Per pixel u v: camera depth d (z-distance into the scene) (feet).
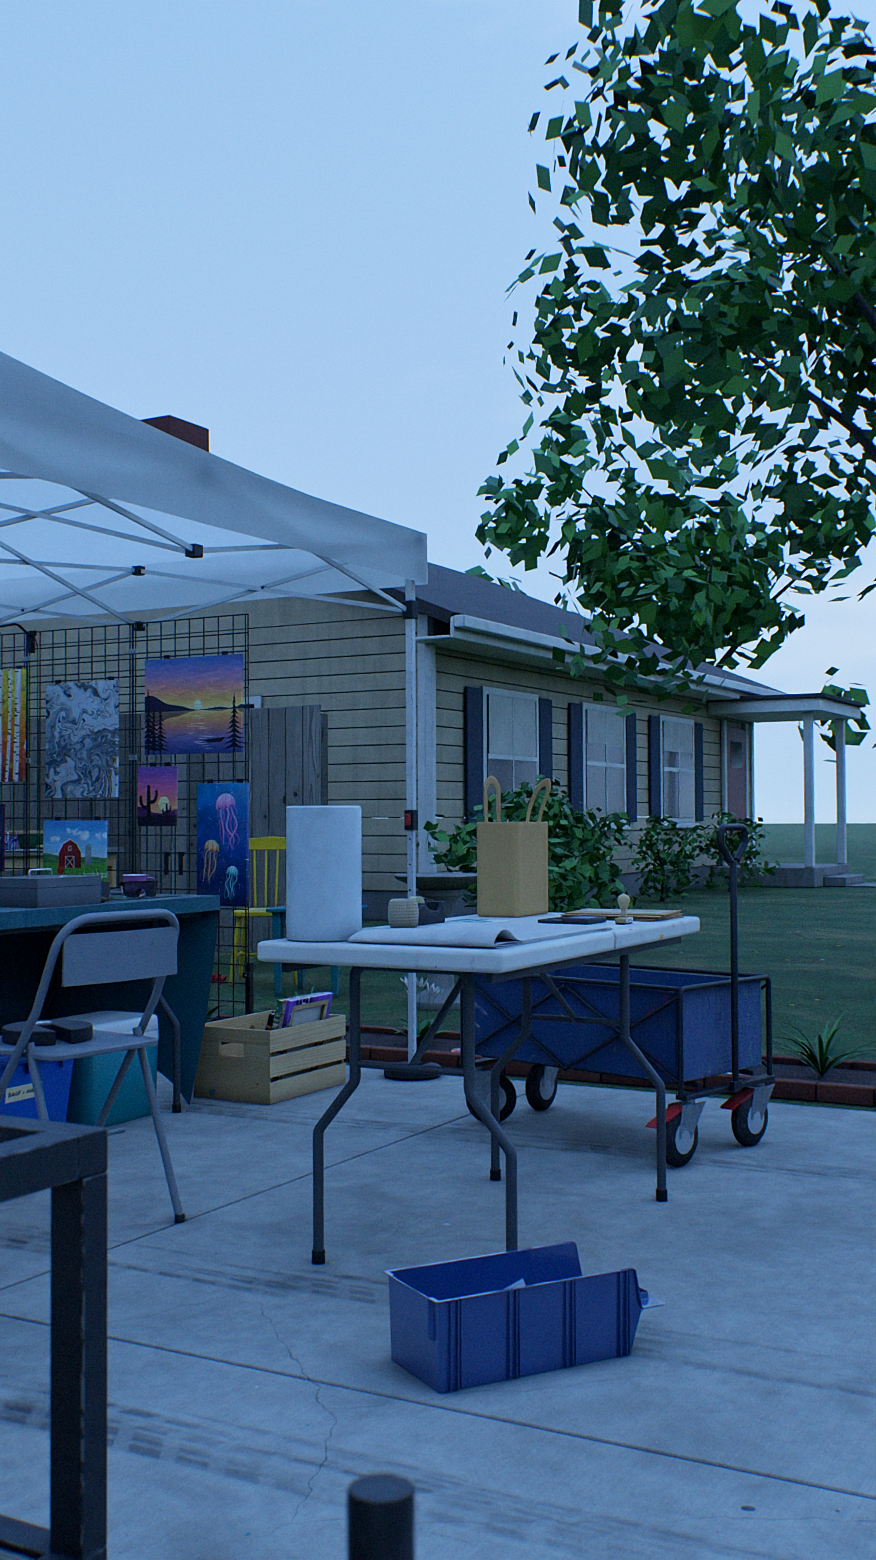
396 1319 9.244
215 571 21.461
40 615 23.035
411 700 19.616
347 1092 11.230
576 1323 9.205
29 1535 4.030
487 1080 16.439
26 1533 4.042
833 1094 17.577
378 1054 20.557
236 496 16.160
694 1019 14.714
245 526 16.286
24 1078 15.360
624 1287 9.371
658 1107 13.154
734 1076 14.925
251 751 35.765
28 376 18.005
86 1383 3.913
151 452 14.942
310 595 20.428
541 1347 9.087
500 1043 16.104
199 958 17.668
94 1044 12.354
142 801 21.339
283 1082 17.873
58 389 18.192
